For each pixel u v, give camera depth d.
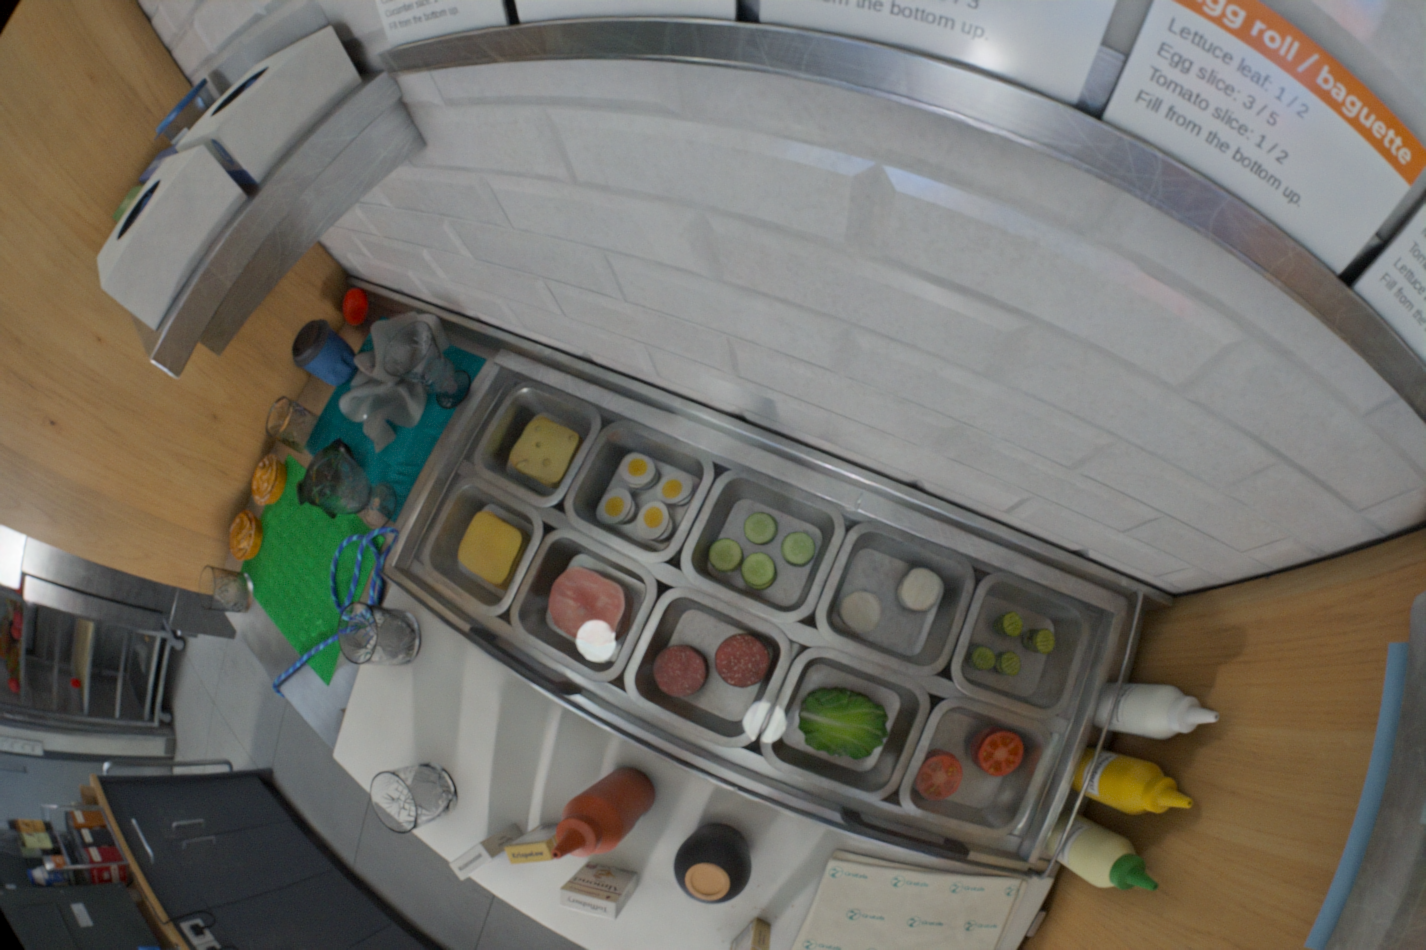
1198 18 0.085
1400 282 0.099
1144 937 0.276
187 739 1.088
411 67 0.201
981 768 0.548
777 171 0.249
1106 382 0.286
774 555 0.672
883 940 0.426
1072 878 0.438
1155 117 0.126
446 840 0.452
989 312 0.287
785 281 0.339
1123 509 0.414
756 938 0.395
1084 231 0.203
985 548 0.570
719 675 0.584
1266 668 0.329
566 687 0.491
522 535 0.650
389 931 0.872
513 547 0.636
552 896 0.439
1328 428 0.199
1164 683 0.482
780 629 0.582
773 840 0.478
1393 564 0.211
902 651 0.629
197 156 0.125
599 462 0.663
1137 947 0.273
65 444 0.195
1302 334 0.168
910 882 0.453
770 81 0.195
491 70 0.221
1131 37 0.109
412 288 0.651
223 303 0.191
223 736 1.145
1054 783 0.497
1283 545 0.325
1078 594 0.549
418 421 0.669
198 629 0.522
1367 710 0.189
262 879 0.646
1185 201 0.142
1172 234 0.174
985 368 0.334
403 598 0.560
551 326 0.578
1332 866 0.144
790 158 0.238
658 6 0.158
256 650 0.529
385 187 0.387
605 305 0.475
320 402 0.686
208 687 1.212
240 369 0.541
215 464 0.530
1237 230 0.137
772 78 0.193
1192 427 0.276
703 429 0.618
